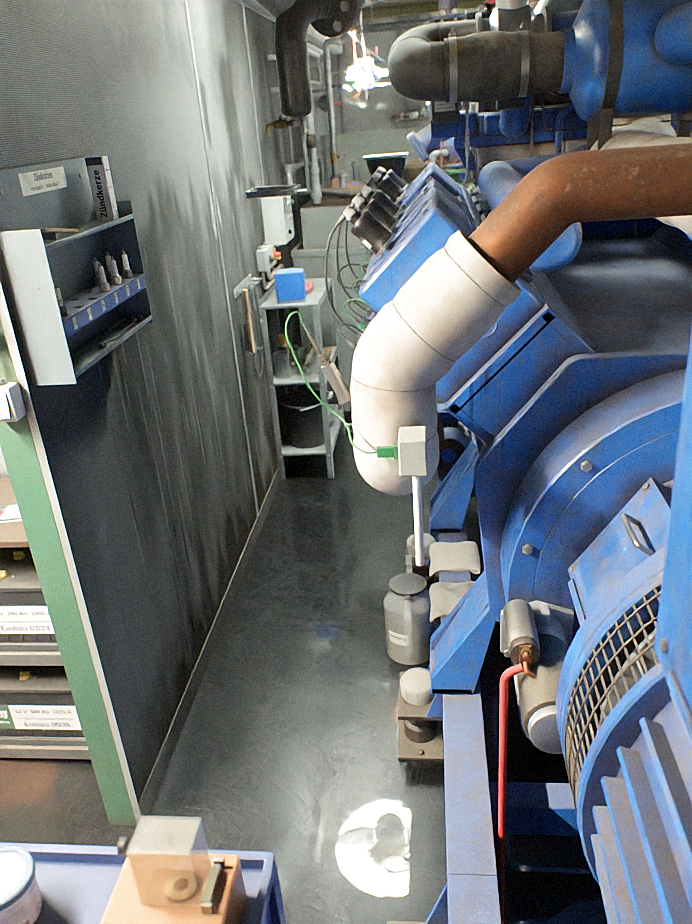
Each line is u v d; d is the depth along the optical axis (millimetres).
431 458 1473
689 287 2085
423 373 1370
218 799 2249
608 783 1044
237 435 3330
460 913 1462
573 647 1250
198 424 2789
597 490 1494
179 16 2698
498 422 1655
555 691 1386
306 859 2046
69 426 1809
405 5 6564
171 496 2487
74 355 1773
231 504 3204
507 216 1275
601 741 1059
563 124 2703
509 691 2567
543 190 1244
